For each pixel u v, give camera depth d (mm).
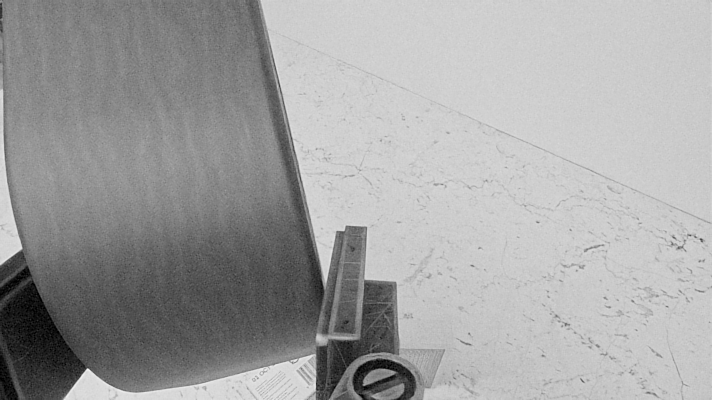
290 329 102
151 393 414
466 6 575
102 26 93
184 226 86
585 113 566
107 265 86
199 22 94
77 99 88
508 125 642
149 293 89
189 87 89
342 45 736
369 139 637
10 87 88
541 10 525
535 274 503
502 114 637
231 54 91
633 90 518
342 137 639
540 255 520
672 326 467
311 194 570
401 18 641
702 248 531
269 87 90
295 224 89
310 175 591
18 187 83
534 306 478
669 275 507
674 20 456
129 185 85
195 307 92
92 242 85
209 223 87
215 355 102
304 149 622
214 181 86
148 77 90
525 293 488
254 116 88
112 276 86
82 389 414
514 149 631
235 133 87
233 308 94
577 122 579
